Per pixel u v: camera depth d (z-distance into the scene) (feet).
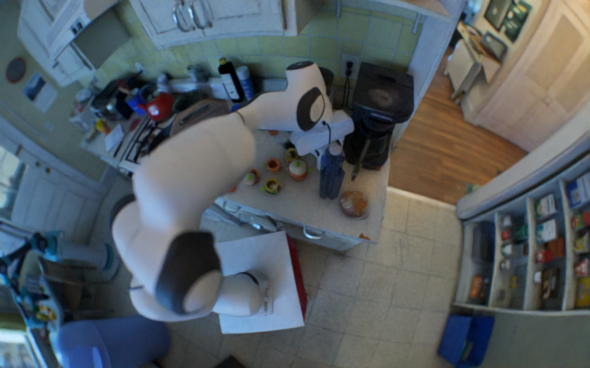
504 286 2.712
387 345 3.918
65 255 3.354
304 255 5.054
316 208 2.395
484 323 3.040
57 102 3.207
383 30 1.651
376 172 2.498
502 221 3.209
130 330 3.186
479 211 4.162
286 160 2.611
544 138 4.169
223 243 2.899
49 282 2.996
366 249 4.954
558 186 1.637
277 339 4.273
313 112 1.351
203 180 0.705
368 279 4.660
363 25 1.684
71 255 3.575
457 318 3.484
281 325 2.396
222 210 4.190
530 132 4.569
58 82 2.204
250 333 4.369
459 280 4.237
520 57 2.683
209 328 4.450
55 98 3.066
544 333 1.144
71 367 1.160
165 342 4.047
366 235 2.219
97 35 1.598
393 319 4.175
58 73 1.864
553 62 1.796
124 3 1.527
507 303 2.529
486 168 5.397
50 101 2.901
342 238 2.912
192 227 0.744
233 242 2.894
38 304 2.319
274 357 4.079
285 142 2.786
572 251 1.008
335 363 3.892
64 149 4.059
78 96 3.612
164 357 4.049
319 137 1.951
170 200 0.620
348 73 2.293
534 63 2.462
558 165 1.514
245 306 1.437
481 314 3.425
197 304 0.643
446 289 4.235
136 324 3.550
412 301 4.281
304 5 1.146
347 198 2.212
